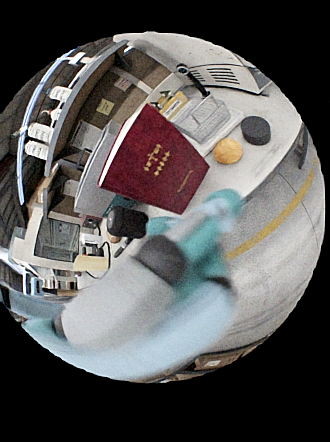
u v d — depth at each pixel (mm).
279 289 339
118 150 149
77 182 883
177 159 205
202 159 236
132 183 187
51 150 388
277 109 87
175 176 223
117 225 311
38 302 163
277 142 122
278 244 509
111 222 328
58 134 350
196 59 141
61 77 1230
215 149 226
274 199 609
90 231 1030
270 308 307
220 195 52
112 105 520
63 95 257
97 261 528
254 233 710
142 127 146
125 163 164
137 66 331
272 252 535
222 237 931
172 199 251
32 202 2826
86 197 361
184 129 270
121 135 178
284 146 107
